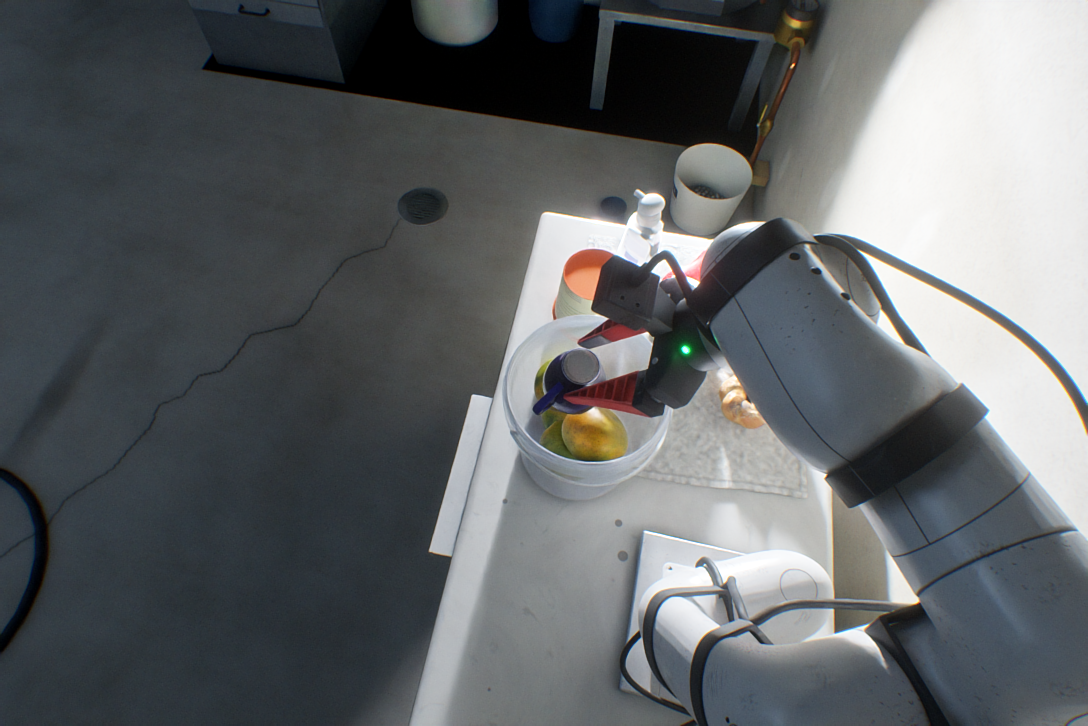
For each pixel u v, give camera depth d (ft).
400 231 7.069
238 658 5.022
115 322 6.449
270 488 5.671
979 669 0.942
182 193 7.270
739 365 1.195
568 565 2.691
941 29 3.461
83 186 7.292
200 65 8.304
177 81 8.152
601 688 2.475
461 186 7.399
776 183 6.464
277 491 5.659
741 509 2.819
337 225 7.092
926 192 3.286
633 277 1.522
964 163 2.972
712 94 8.227
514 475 2.873
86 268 6.755
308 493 5.656
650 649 1.599
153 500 5.601
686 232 7.138
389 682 4.962
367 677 4.975
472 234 7.068
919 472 1.033
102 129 7.725
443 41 8.479
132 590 5.246
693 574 1.784
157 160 7.502
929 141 3.358
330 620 5.165
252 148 7.622
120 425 5.926
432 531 5.518
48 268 6.746
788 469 2.896
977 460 1.007
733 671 1.184
